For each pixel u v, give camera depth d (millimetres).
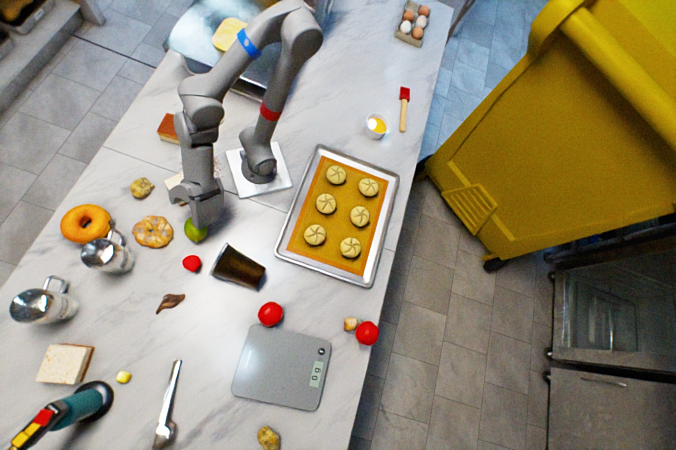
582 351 1630
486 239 1821
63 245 754
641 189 1083
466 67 2560
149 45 1966
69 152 1662
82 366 670
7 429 632
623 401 1371
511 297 1994
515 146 1375
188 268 767
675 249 1389
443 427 1659
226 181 894
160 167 867
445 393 1716
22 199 1544
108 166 834
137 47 1943
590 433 1453
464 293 1928
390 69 1170
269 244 866
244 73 878
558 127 1190
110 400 675
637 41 893
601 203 1215
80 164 1656
